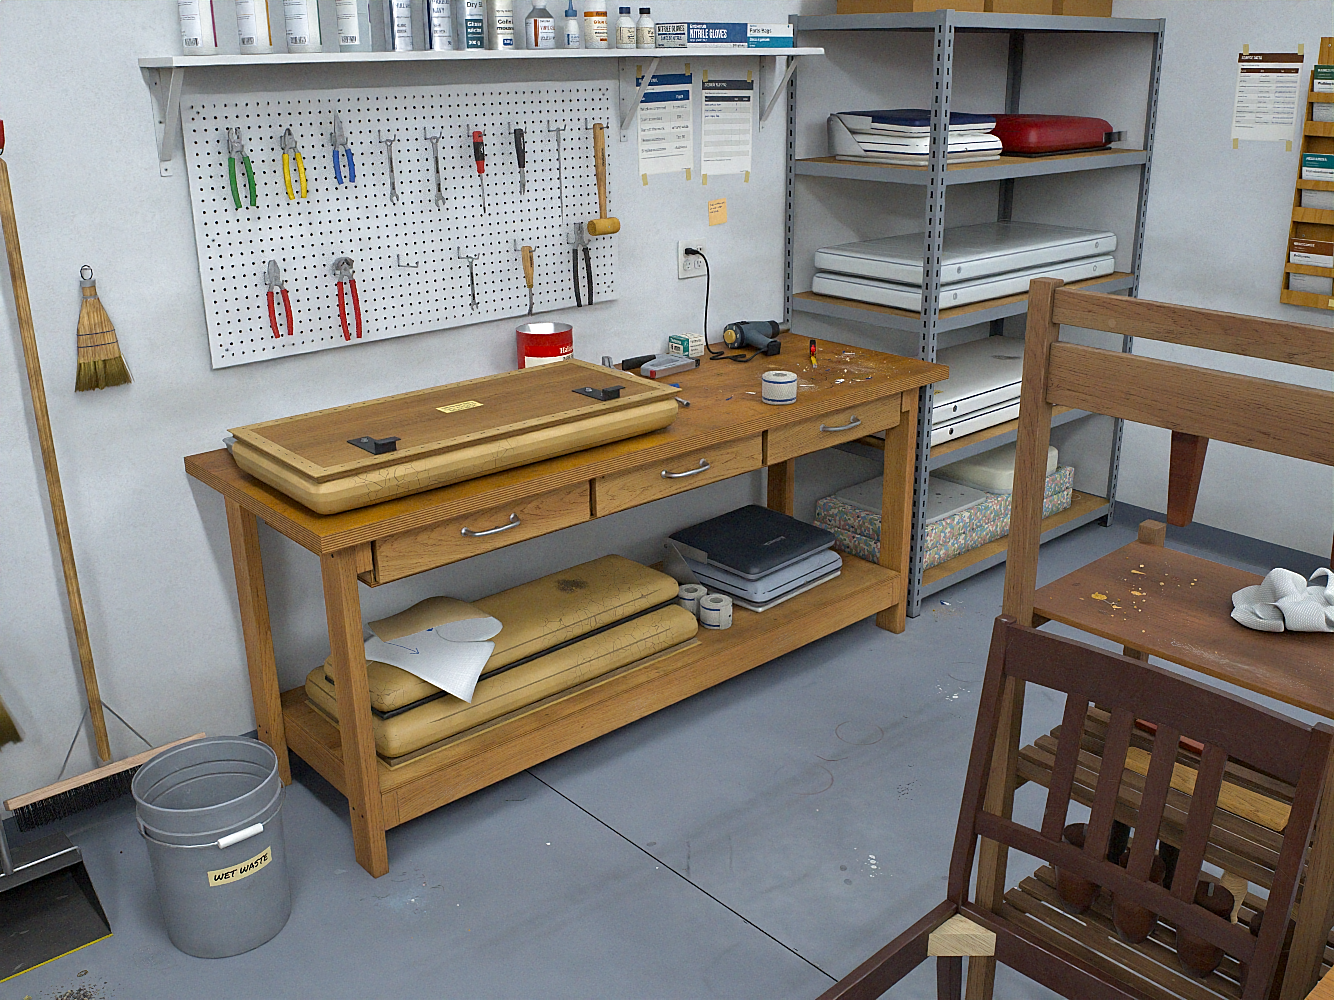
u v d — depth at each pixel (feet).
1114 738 5.876
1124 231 14.729
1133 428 15.248
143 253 8.948
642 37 10.969
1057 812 6.119
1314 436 5.100
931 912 6.482
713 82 12.138
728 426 10.136
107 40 8.420
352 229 9.909
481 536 8.985
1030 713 11.300
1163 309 5.467
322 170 9.616
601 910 8.762
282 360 9.879
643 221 11.991
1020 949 6.294
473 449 8.749
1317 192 12.857
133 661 9.657
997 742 6.714
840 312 12.995
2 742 8.787
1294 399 5.127
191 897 8.095
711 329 12.952
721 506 13.718
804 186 13.348
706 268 12.666
